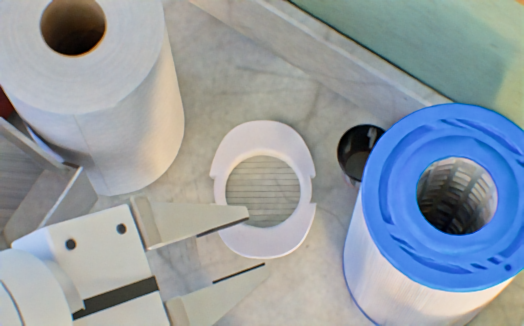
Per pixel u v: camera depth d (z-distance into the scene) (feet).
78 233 2.338
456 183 3.161
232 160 3.675
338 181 3.700
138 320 2.371
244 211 2.654
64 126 3.059
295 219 3.633
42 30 3.038
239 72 3.779
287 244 3.611
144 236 2.449
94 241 2.356
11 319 2.128
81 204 3.318
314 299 3.619
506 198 2.891
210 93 3.764
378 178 2.905
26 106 3.002
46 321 2.168
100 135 3.139
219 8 3.717
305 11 3.500
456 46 3.117
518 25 2.830
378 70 3.433
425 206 3.419
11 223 3.675
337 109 3.751
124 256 2.390
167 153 3.598
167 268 3.642
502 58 3.025
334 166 3.710
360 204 2.969
